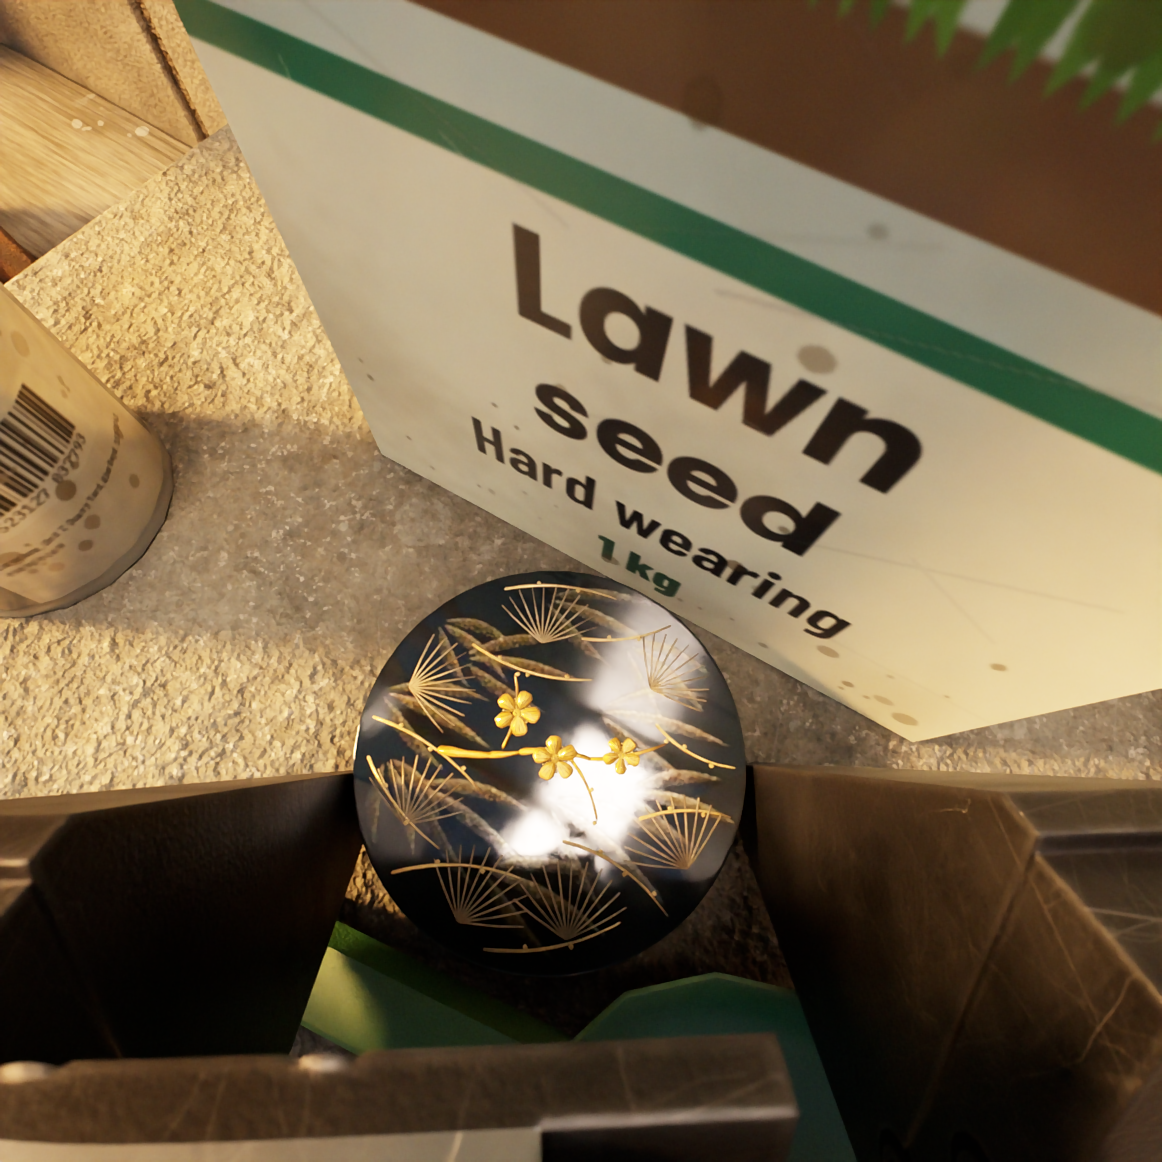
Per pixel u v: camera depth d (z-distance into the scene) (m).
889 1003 0.076
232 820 0.078
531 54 0.061
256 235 0.204
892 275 0.061
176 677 0.152
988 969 0.059
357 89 0.075
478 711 0.128
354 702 0.153
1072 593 0.085
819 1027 0.096
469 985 0.133
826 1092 0.121
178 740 0.147
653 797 0.124
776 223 0.063
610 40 0.056
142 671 0.152
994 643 0.103
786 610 0.131
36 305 0.190
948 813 0.064
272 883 0.089
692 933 0.139
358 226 0.096
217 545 0.165
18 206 0.295
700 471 0.105
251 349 0.188
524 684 0.131
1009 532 0.081
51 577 0.146
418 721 0.127
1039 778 0.072
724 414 0.090
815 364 0.075
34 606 0.153
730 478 0.103
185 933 0.068
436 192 0.082
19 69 0.331
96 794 0.074
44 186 0.300
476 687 0.130
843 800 0.088
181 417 0.178
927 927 0.068
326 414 0.181
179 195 0.209
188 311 0.192
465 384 0.121
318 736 0.149
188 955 0.069
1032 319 0.058
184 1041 0.068
